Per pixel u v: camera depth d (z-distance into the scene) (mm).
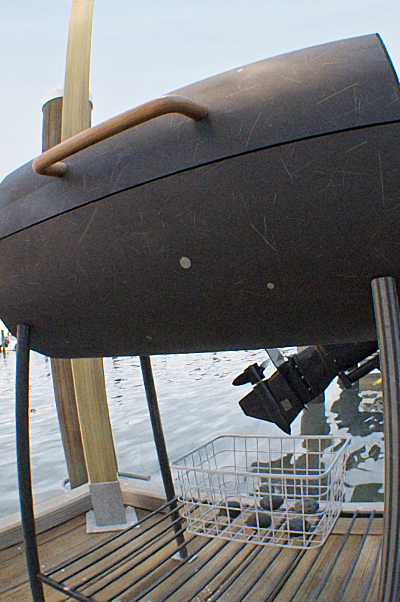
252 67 428
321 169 353
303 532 613
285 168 369
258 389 2779
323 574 810
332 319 437
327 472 605
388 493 331
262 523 696
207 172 407
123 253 479
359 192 341
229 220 407
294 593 487
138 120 394
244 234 406
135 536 727
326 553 907
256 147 379
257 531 715
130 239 467
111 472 1209
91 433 1202
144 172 447
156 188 439
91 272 512
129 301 513
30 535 579
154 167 441
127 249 474
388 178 325
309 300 420
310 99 354
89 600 503
